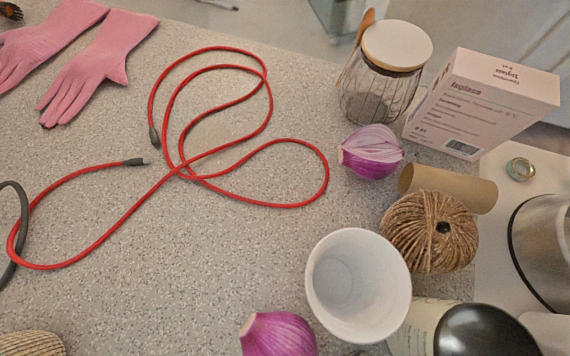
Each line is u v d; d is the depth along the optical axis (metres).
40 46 0.400
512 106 0.254
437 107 0.292
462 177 0.288
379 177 0.293
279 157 0.344
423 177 0.286
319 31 1.790
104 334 0.256
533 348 0.172
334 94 0.391
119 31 0.426
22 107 0.371
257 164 0.339
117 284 0.275
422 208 0.244
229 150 0.346
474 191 0.281
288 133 0.360
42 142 0.347
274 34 1.769
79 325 0.258
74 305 0.266
